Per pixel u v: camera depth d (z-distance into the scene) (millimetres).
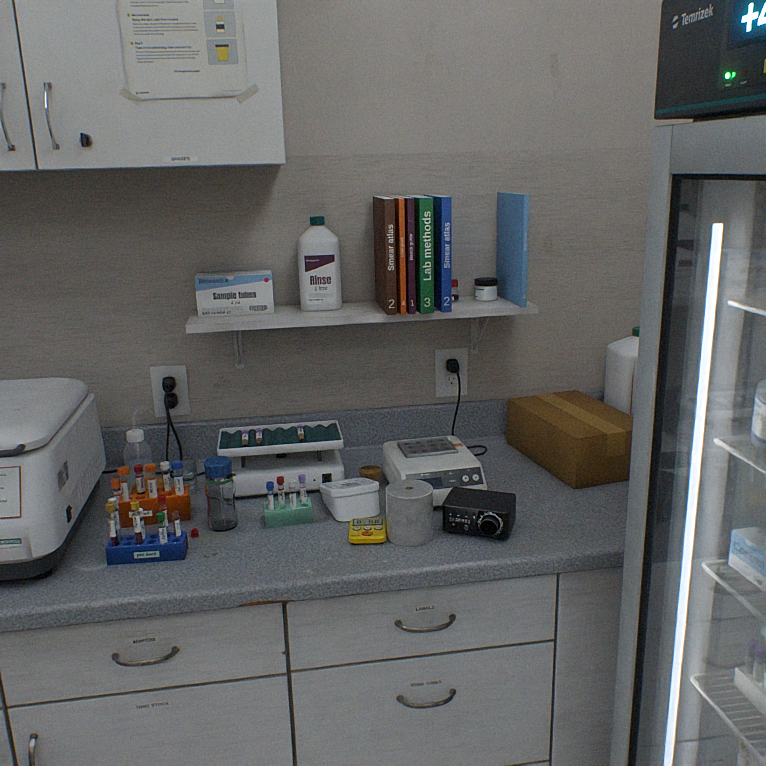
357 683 1454
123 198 1730
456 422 1979
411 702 1485
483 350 1962
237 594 1321
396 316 1710
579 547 1426
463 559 1394
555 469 1744
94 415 1651
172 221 1760
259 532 1518
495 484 1716
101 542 1494
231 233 1787
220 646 1388
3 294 1745
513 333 1962
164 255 1777
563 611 1483
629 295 1983
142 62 1369
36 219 1714
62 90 1362
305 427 1771
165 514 1425
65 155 1391
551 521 1532
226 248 1795
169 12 1354
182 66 1380
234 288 1720
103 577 1364
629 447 1695
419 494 1431
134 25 1351
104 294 1780
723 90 920
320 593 1346
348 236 1831
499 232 1852
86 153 1396
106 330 1802
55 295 1763
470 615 1453
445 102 1783
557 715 1548
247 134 1430
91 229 1737
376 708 1476
